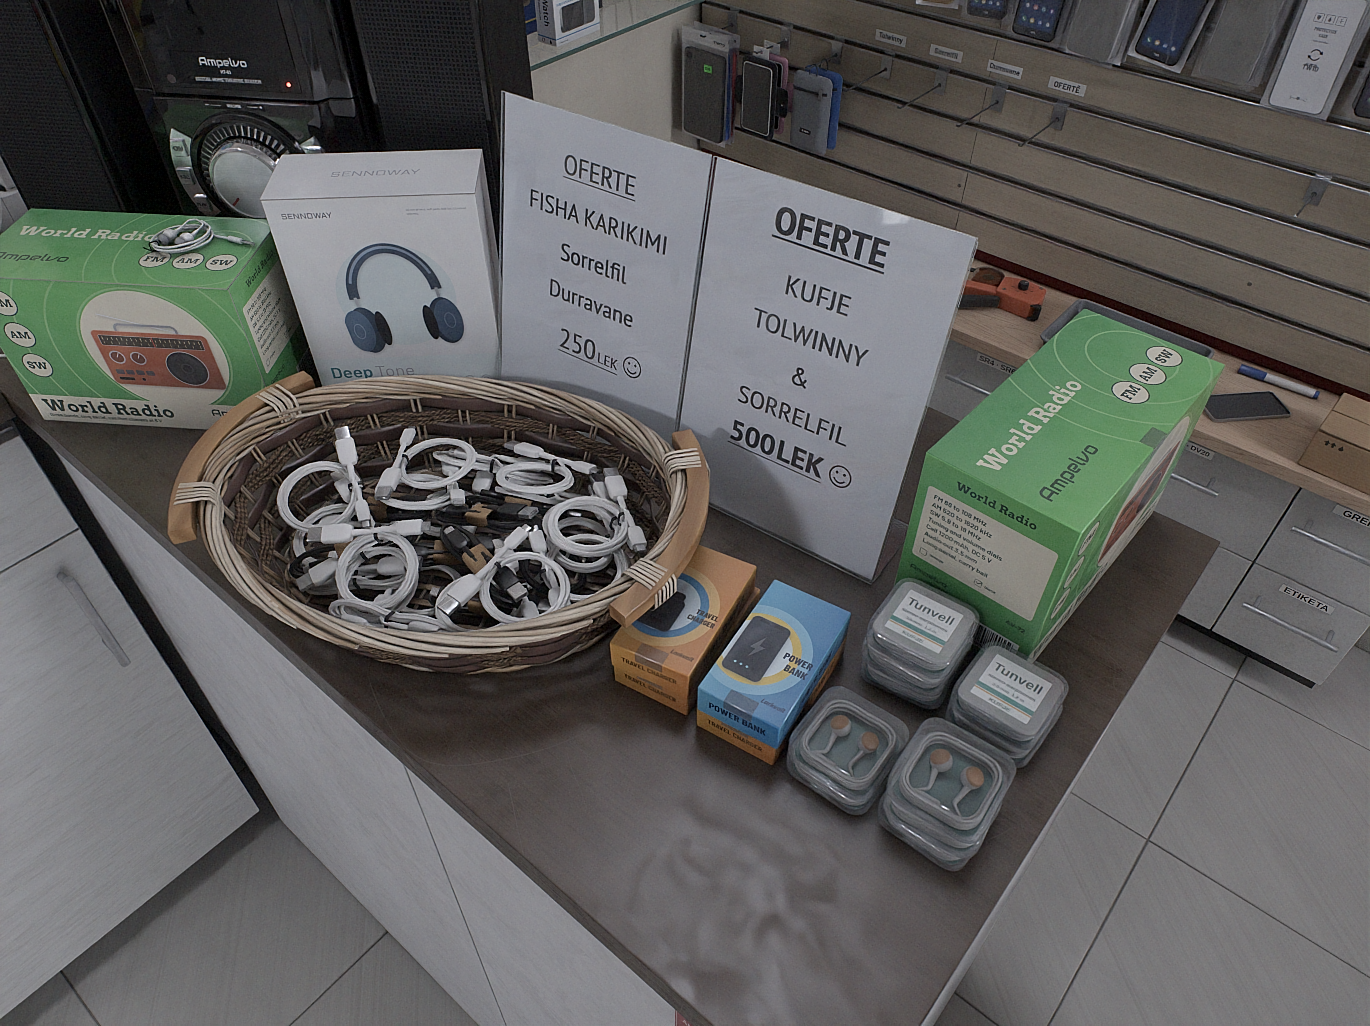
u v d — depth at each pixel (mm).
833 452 794
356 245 878
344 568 776
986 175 1974
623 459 852
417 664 740
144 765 1428
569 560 803
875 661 742
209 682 1336
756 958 611
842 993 597
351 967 1575
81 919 1474
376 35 874
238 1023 1514
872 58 1995
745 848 662
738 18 2150
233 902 1648
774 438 822
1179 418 722
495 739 722
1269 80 1567
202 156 942
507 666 762
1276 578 1794
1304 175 1608
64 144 971
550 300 899
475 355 972
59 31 904
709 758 711
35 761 1280
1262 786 1800
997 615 735
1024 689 708
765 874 650
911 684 730
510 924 898
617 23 2035
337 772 1058
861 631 793
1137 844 1721
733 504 880
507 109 831
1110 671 765
